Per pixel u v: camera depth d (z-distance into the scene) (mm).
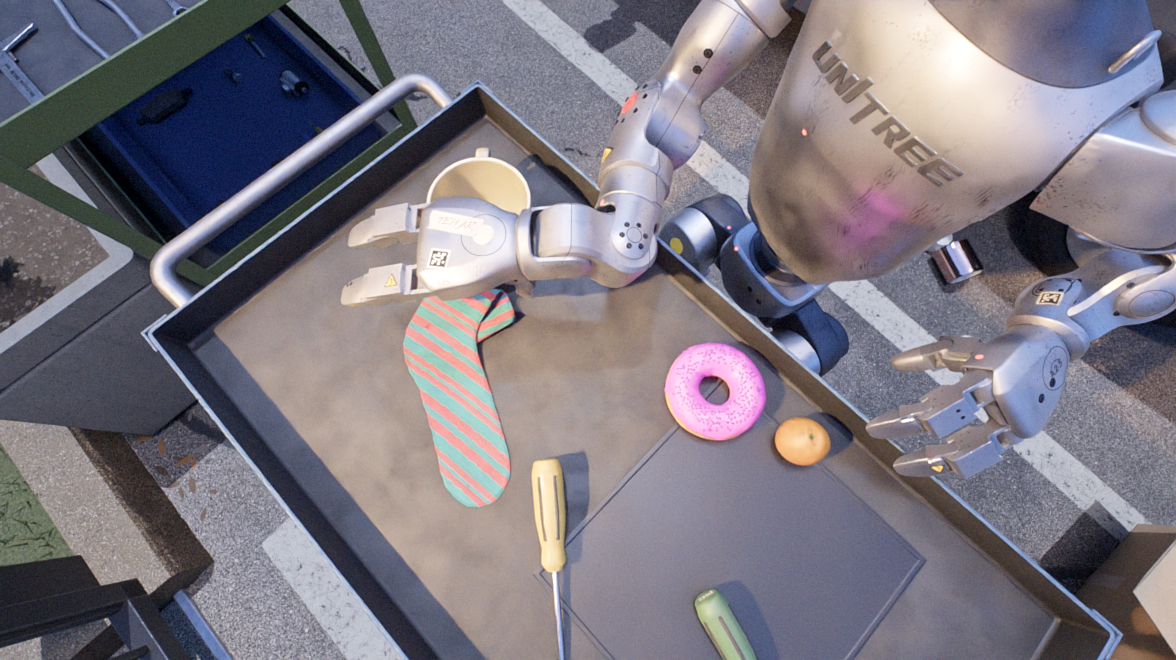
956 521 496
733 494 511
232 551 1230
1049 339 405
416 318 562
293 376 543
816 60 367
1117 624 1084
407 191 613
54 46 648
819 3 357
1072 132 284
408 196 611
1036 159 297
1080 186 296
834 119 372
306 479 512
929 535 503
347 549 486
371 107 590
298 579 1214
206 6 613
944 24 300
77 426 1091
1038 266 1487
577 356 554
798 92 395
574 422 532
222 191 980
